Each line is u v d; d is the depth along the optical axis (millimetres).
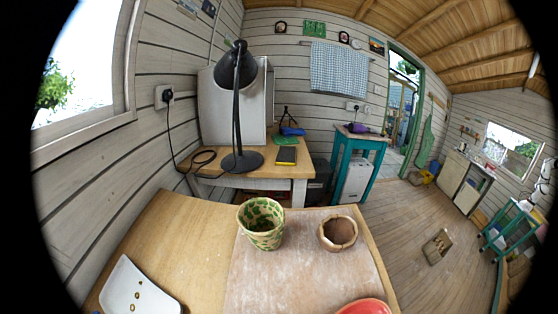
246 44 241
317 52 802
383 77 954
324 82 946
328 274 141
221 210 267
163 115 274
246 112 522
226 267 141
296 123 1049
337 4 485
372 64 896
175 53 214
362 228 237
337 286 116
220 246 179
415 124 1297
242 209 172
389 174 1820
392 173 1847
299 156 518
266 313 71
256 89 479
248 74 363
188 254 132
